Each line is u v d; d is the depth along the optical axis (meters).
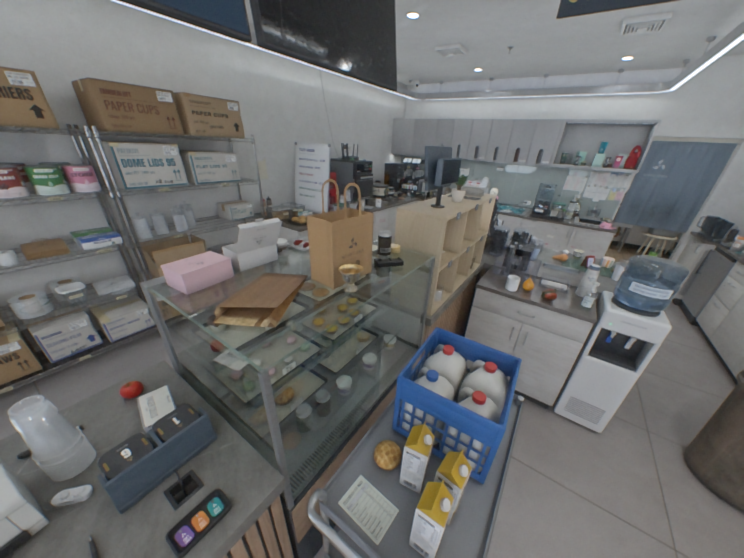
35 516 0.643
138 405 0.909
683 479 1.719
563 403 2.019
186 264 0.957
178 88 2.509
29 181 1.864
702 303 3.236
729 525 1.513
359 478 0.855
